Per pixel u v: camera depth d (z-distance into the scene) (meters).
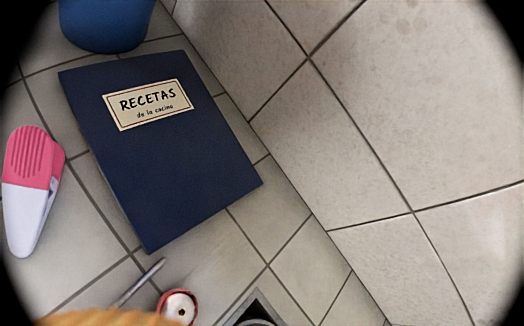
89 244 0.207
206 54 0.341
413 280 0.303
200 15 0.311
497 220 0.202
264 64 0.288
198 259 0.256
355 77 0.228
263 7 0.250
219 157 0.290
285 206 0.340
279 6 0.238
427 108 0.201
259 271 0.288
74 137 0.228
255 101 0.327
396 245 0.295
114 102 0.243
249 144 0.343
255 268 0.286
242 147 0.335
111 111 0.239
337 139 0.276
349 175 0.290
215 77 0.350
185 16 0.329
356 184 0.290
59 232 0.197
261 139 0.357
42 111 0.217
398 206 0.267
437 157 0.215
